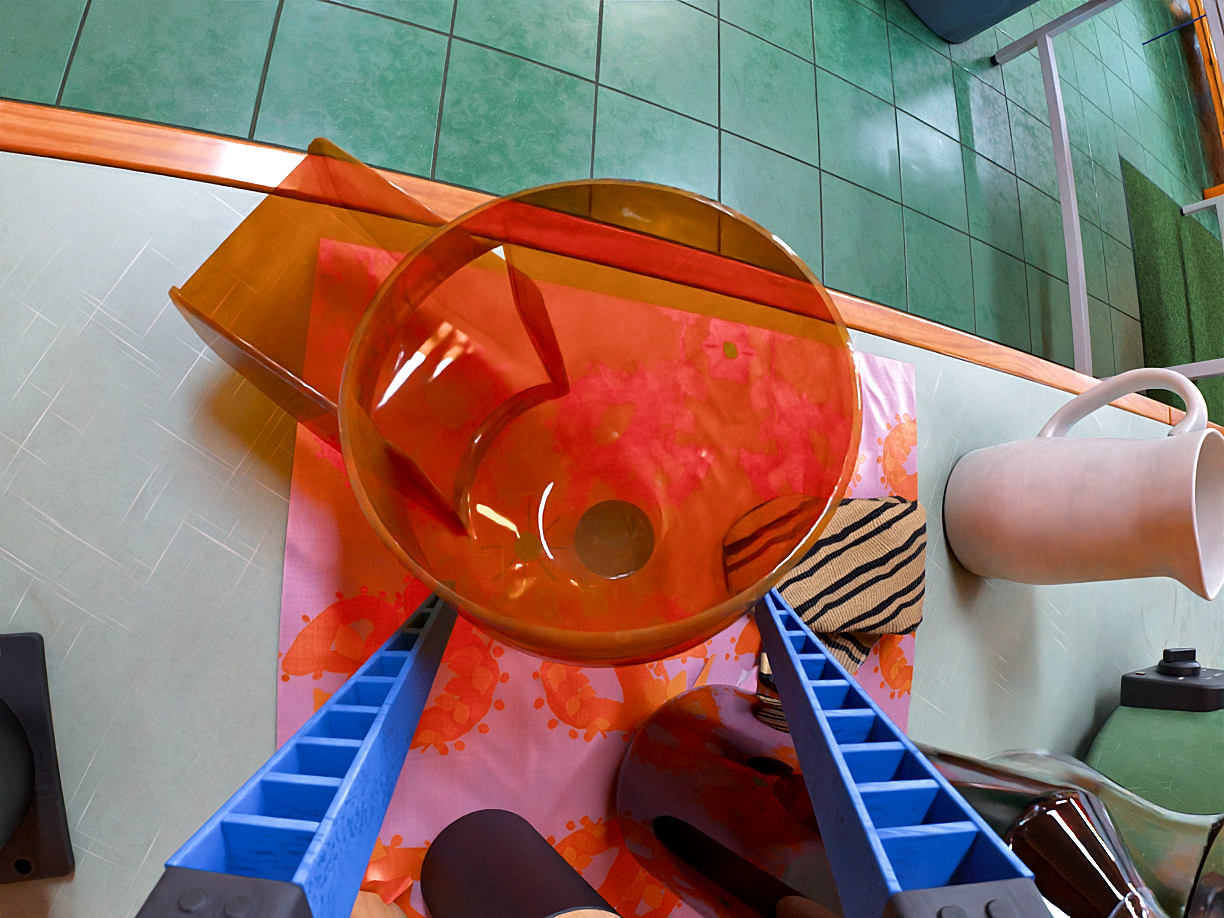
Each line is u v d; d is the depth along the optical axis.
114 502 0.204
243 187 0.231
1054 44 2.426
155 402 0.212
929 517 0.386
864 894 0.104
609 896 0.273
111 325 0.207
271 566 0.226
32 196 0.195
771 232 1.556
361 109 1.134
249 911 0.089
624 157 1.383
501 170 1.252
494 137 1.250
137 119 0.960
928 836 0.105
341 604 0.235
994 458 0.371
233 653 0.218
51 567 0.193
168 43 0.983
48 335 0.197
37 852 0.177
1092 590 0.476
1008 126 2.139
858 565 0.323
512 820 0.244
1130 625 0.507
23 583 0.189
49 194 0.198
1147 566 0.300
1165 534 0.282
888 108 1.818
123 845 0.194
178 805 0.204
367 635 0.238
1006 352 0.439
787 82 1.632
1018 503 0.345
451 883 0.213
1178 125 3.099
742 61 1.567
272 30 1.067
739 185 1.523
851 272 1.673
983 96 2.082
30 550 0.190
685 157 1.457
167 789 0.203
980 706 0.400
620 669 0.284
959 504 0.379
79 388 0.201
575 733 0.273
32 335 0.195
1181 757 0.372
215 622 0.216
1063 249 2.233
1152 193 2.738
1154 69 3.030
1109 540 0.307
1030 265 2.107
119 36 0.945
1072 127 2.396
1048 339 2.116
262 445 0.228
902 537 0.327
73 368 0.200
